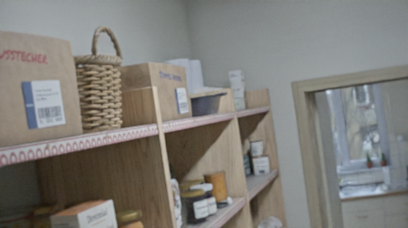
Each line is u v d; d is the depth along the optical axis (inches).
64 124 34.65
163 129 47.06
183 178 73.84
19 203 46.86
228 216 62.43
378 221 213.60
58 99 34.25
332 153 126.69
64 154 48.70
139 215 43.74
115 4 72.01
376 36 91.37
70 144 32.32
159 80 52.47
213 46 100.35
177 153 73.94
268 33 97.13
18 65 30.81
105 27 41.85
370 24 91.58
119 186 47.14
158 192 46.04
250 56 98.32
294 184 96.88
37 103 32.05
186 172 73.67
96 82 40.31
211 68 100.65
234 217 71.89
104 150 47.43
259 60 97.85
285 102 96.76
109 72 41.67
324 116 118.69
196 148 73.09
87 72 39.70
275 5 96.50
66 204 44.73
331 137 130.10
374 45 91.55
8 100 29.56
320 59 94.52
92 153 47.81
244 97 91.55
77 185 48.43
